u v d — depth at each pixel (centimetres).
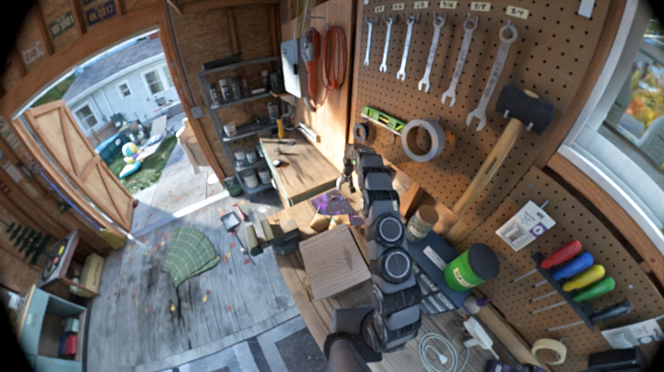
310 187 91.7
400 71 36.8
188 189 204.3
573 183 15.0
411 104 42.5
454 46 25.2
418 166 49.5
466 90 28.0
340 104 73.8
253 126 155.0
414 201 63.4
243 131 146.4
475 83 25.6
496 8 14.0
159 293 95.2
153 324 72.5
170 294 98.5
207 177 228.2
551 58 11.1
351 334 29.8
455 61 26.8
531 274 24.0
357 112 65.0
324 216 69.2
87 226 75.6
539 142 18.7
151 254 121.4
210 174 232.1
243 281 124.7
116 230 109.8
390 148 57.4
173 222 158.9
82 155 72.2
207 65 88.2
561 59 9.8
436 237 50.0
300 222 74.7
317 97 90.2
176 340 71.5
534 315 22.2
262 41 123.8
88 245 79.6
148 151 240.6
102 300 59.8
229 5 78.6
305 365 81.2
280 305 114.1
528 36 12.5
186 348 70.0
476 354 31.8
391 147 56.8
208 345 78.0
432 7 23.4
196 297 104.3
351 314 33.9
